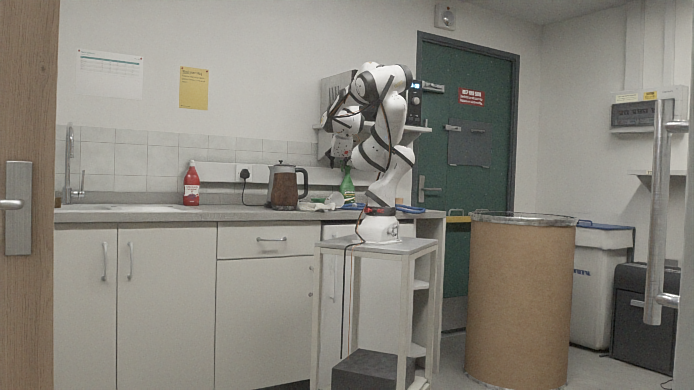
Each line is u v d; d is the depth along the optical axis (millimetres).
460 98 3630
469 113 3682
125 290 2029
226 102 2720
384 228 1998
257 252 2317
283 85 2886
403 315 1852
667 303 372
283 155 2899
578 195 3738
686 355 322
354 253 1926
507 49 3818
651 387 2742
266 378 2367
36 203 992
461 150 3646
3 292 969
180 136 2596
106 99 2412
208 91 2667
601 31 3588
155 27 2512
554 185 3912
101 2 2378
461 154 3648
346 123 2223
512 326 2643
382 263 2673
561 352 2681
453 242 3657
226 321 2255
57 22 995
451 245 3648
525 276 2619
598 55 3609
